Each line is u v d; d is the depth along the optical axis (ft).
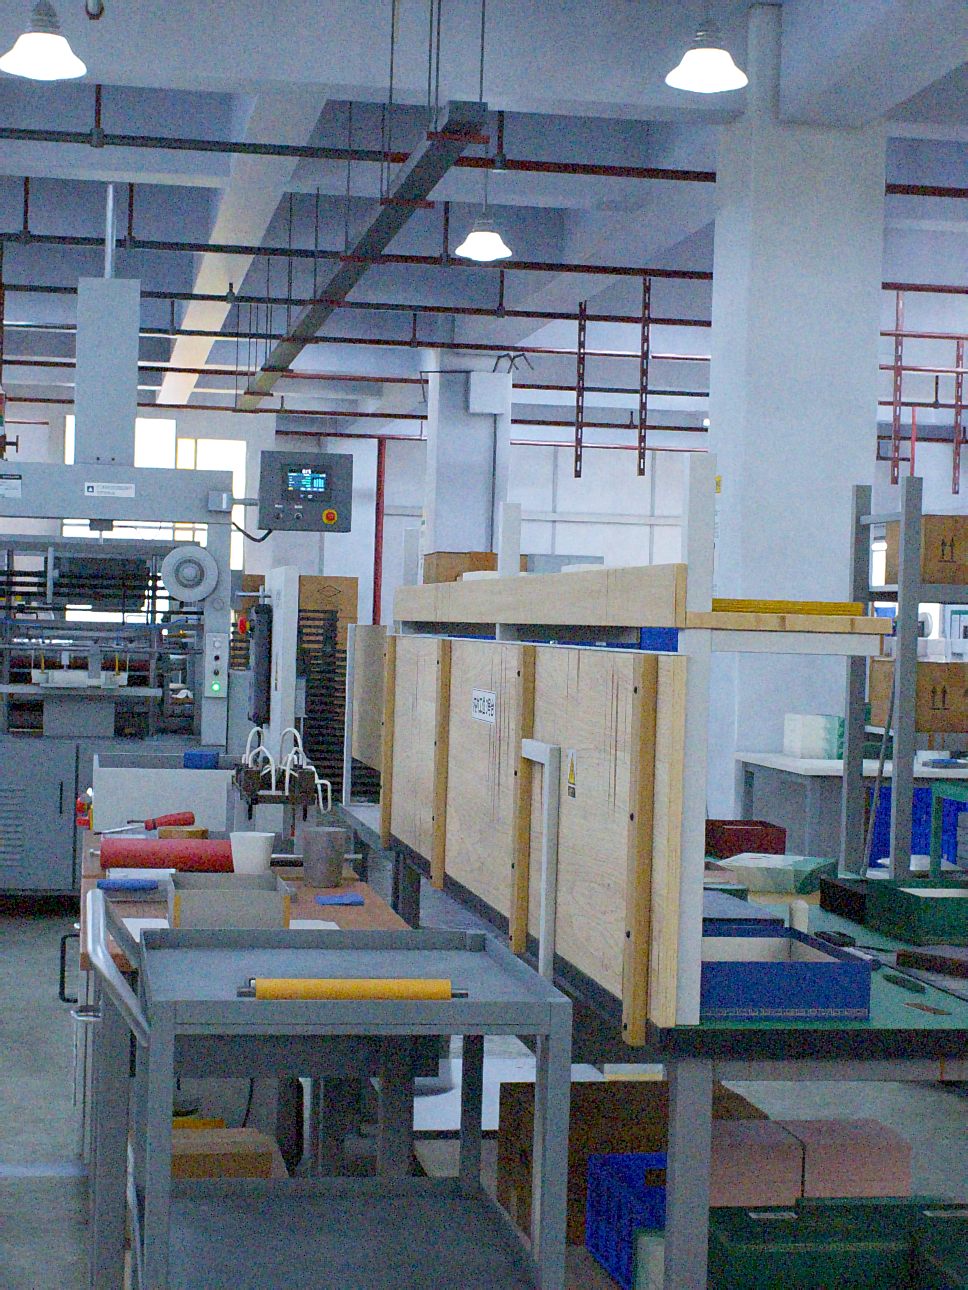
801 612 8.607
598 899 9.380
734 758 30.219
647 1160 13.292
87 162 36.314
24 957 27.999
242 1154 13.766
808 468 30.680
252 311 57.339
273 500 31.629
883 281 45.604
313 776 14.193
